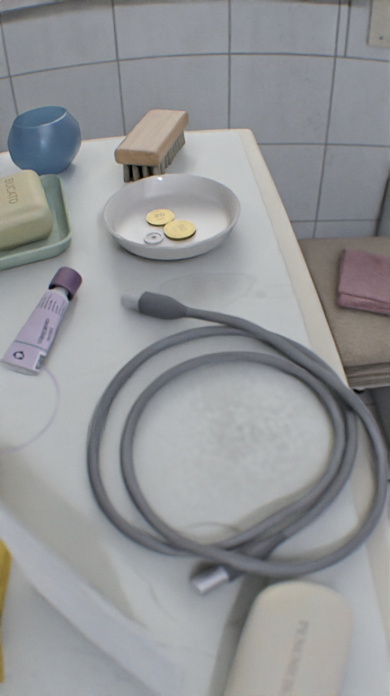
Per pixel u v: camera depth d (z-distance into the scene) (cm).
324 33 82.0
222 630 21.3
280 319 33.8
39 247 36.9
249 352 31.0
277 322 33.6
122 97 90.0
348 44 83.7
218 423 28.7
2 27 75.2
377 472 26.0
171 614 21.9
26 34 77.1
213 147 49.7
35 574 18.0
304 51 84.9
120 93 89.4
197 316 32.8
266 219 41.1
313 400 29.6
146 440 28.1
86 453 27.6
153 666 13.5
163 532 23.5
